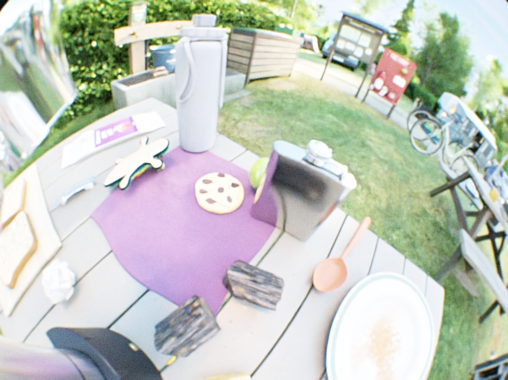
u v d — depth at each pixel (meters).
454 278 1.049
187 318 0.136
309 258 0.249
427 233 1.355
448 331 0.723
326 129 2.022
